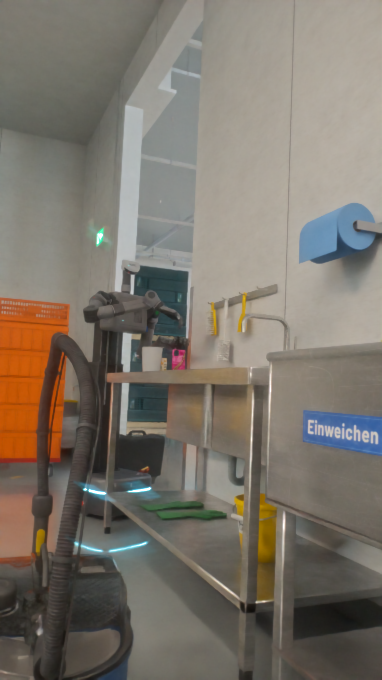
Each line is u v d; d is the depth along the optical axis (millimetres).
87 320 3137
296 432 1247
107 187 6379
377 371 1017
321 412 1165
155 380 2338
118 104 6096
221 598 2156
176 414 2386
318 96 2469
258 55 3050
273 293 2708
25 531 2999
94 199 7038
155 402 11246
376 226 1983
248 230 3005
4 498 3821
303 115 2574
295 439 1248
